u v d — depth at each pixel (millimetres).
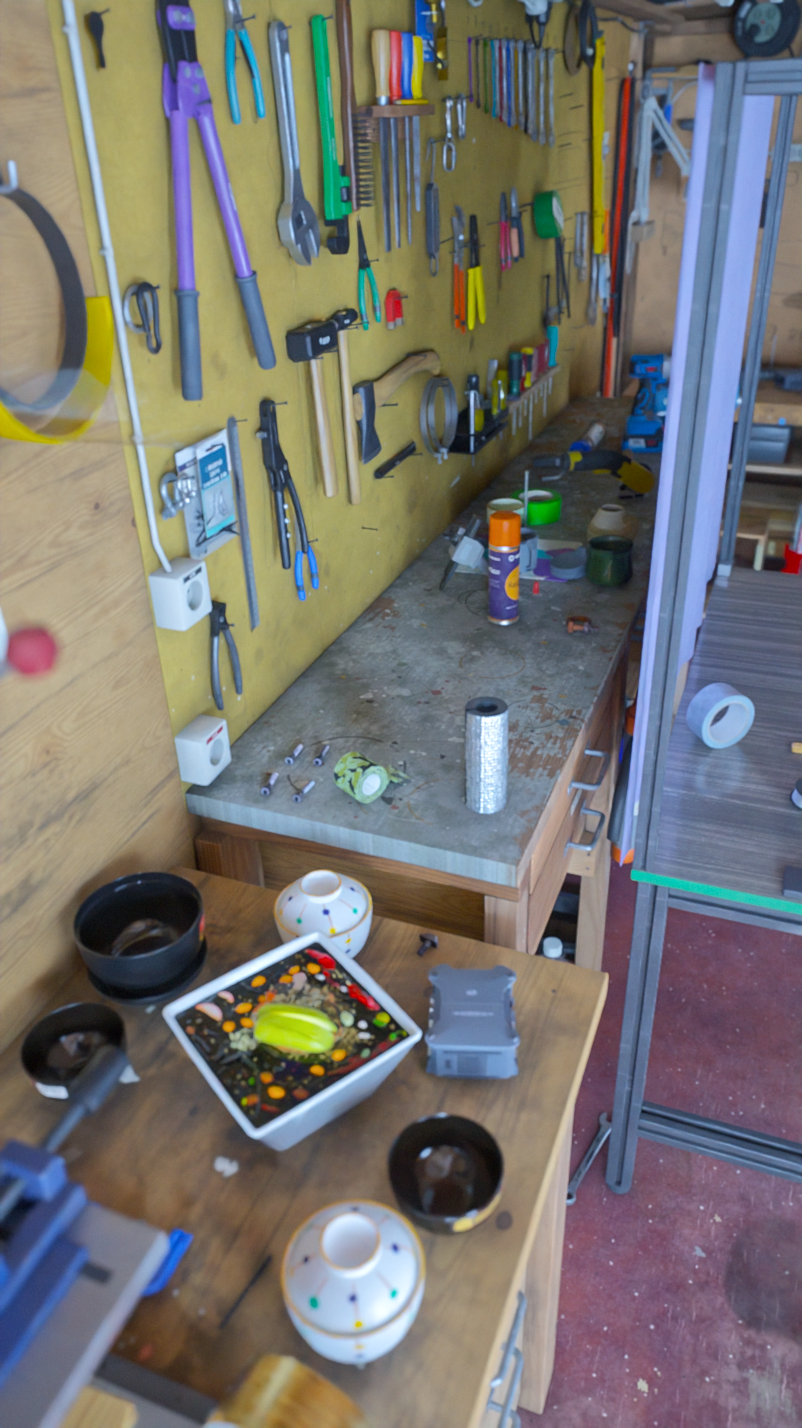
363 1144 1038
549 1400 1627
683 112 4008
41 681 1117
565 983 1220
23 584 1066
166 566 1272
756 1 3603
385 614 1921
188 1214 978
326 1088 991
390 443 1930
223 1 1224
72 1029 1133
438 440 2174
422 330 1988
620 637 1809
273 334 1461
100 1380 819
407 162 1721
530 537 2097
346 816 1373
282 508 1512
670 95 3818
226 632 1441
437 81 1861
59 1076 1106
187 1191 999
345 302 1658
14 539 1043
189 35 1148
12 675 1073
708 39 3865
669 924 2561
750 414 2306
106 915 1246
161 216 1181
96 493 1152
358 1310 811
